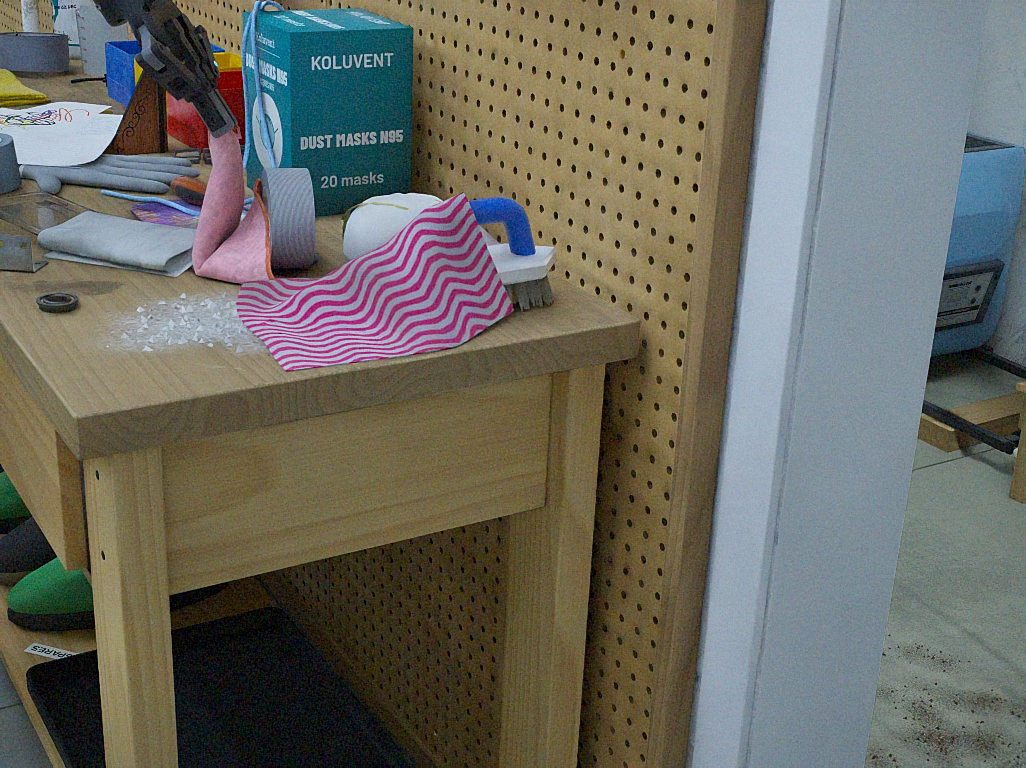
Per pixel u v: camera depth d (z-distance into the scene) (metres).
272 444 1.168
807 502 1.208
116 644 1.155
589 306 1.289
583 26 1.290
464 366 1.182
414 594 1.791
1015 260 3.552
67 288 1.272
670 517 1.278
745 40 1.113
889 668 2.343
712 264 1.175
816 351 1.151
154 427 1.058
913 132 1.122
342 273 1.225
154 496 1.100
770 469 1.180
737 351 1.193
